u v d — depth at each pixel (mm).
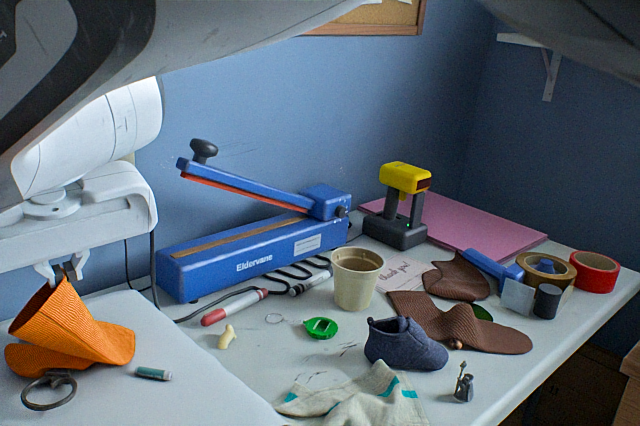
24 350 644
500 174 1689
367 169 1419
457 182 1777
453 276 1078
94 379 655
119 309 796
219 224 1129
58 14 242
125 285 964
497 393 784
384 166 1178
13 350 645
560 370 1626
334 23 1156
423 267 1116
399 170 1155
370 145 1395
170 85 949
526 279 1038
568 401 1610
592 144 1484
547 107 1547
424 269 1109
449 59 1517
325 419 670
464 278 1082
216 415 621
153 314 798
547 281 1016
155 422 601
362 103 1320
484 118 1687
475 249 1196
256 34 257
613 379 1533
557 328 955
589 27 104
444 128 1615
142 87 406
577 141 1510
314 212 1108
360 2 257
